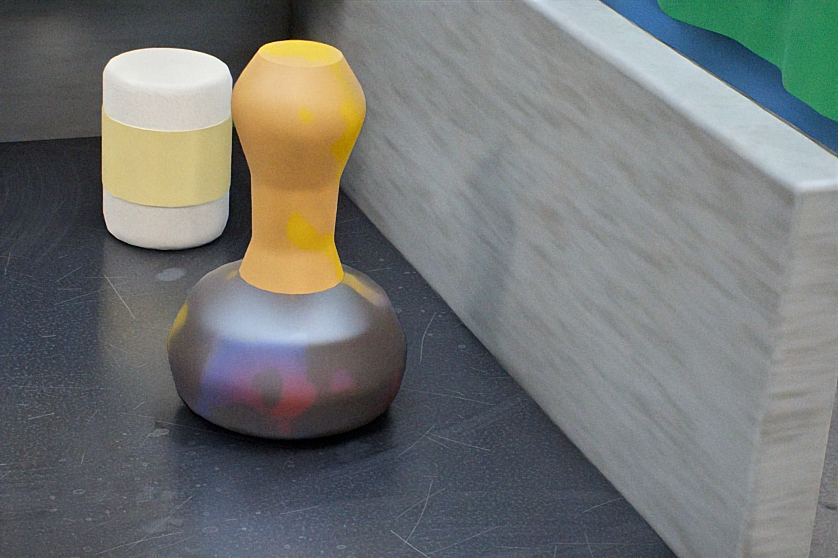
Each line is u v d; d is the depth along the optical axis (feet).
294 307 1.972
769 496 1.754
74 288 2.304
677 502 1.869
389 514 1.901
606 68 1.918
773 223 1.669
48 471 1.935
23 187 2.562
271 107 1.900
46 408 2.046
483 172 2.210
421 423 2.066
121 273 2.349
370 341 1.987
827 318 1.698
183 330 2.009
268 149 1.921
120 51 2.713
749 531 1.764
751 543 1.769
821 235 1.660
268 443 2.009
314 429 1.977
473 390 2.139
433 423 2.068
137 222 2.396
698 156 1.772
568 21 1.997
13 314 2.234
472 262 2.262
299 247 1.976
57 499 1.890
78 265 2.361
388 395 2.022
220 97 2.367
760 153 1.693
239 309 1.976
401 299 2.333
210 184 2.397
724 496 1.787
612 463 1.985
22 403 2.053
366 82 2.521
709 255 1.771
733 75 3.650
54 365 2.131
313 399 1.957
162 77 2.350
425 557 1.838
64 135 2.732
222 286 2.011
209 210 2.412
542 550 1.862
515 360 2.178
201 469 1.955
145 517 1.870
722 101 1.805
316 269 1.988
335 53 1.944
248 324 1.962
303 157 1.920
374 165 2.523
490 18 2.155
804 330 1.694
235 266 2.039
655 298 1.870
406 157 2.419
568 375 2.058
